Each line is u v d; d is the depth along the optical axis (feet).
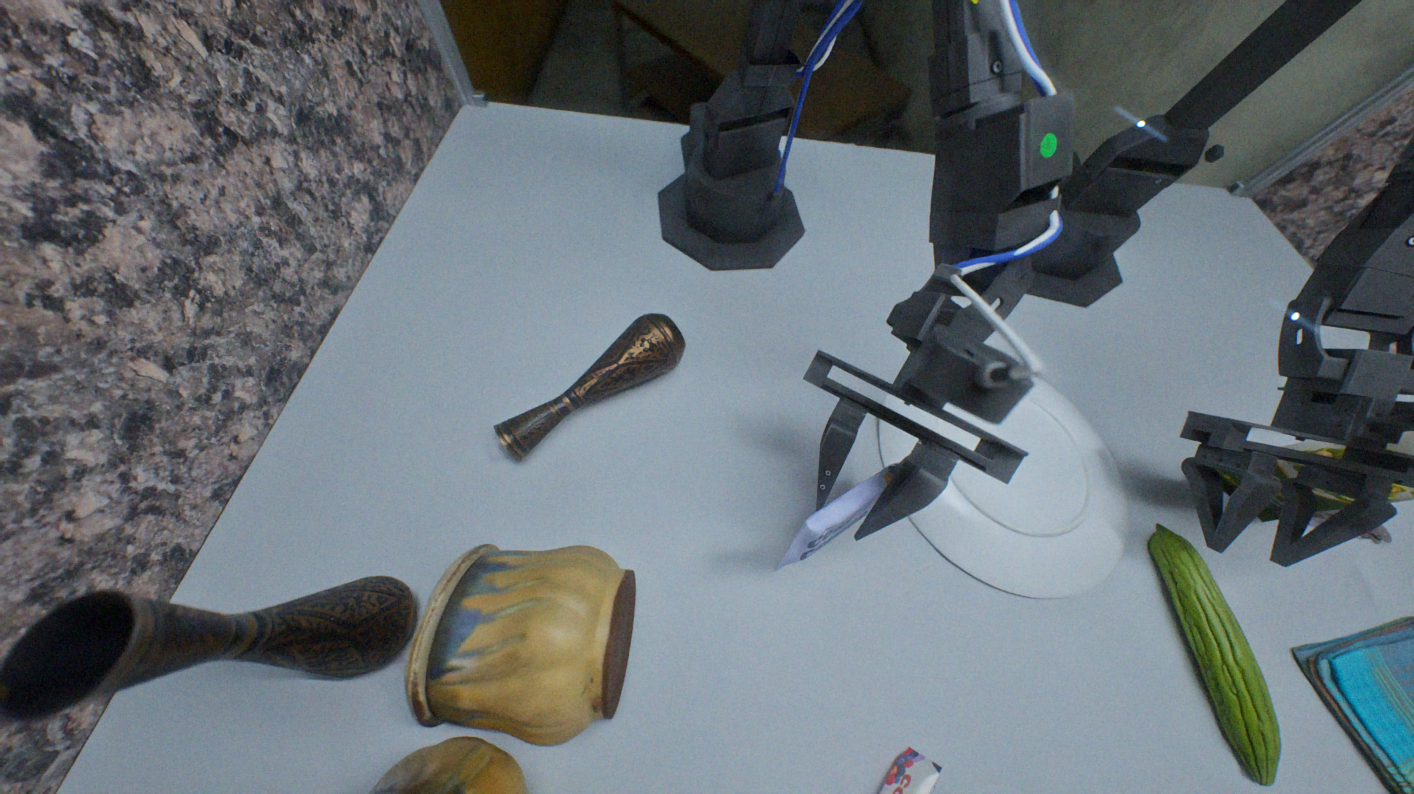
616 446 1.376
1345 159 2.072
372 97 1.592
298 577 1.125
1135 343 1.797
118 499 0.962
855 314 1.736
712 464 1.376
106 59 0.884
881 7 8.337
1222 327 1.891
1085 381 1.676
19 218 0.788
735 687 1.094
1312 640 1.279
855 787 1.020
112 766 0.926
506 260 1.709
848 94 5.109
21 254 0.794
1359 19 2.281
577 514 1.264
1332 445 1.207
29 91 0.788
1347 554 1.422
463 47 4.912
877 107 5.025
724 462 1.383
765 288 1.761
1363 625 1.314
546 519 1.250
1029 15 4.573
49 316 0.836
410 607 1.043
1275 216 2.307
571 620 0.817
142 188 0.958
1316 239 2.147
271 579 1.117
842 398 0.987
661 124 2.251
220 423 1.162
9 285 0.783
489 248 1.732
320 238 1.423
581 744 1.013
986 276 0.895
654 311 1.652
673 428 1.424
